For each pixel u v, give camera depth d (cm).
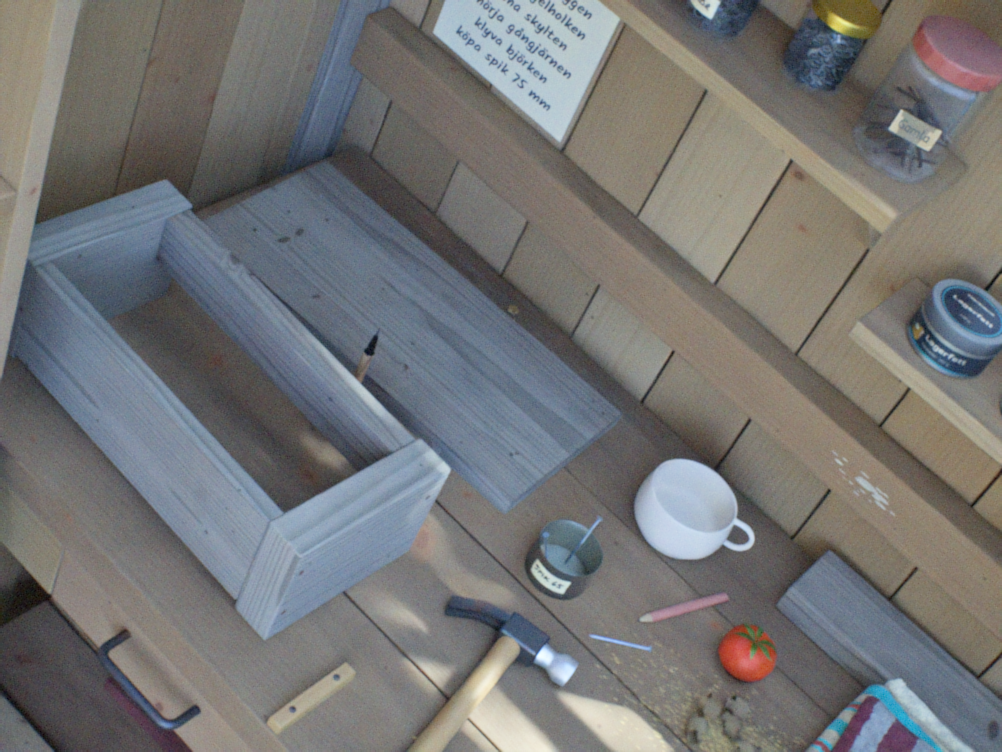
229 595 149.4
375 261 183.4
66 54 110.4
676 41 147.5
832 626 168.8
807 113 147.0
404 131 194.9
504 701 152.3
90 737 208.2
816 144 144.0
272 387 168.3
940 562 164.1
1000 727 167.5
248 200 182.7
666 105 169.6
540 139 180.7
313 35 183.2
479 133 181.1
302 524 141.0
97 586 155.1
